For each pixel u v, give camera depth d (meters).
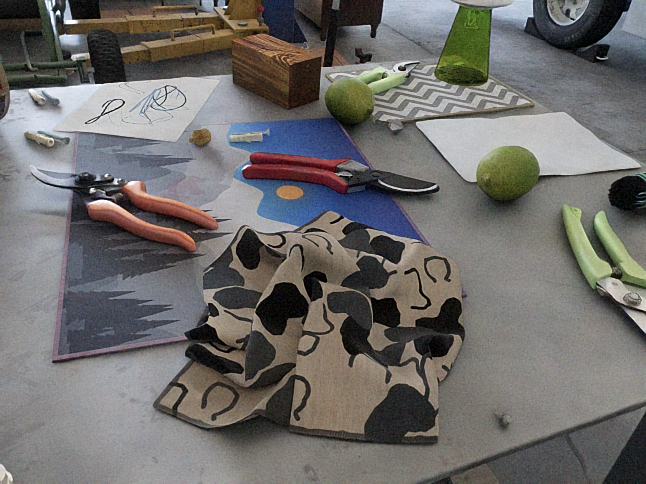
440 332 0.441
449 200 0.607
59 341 0.413
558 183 0.651
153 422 0.365
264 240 0.502
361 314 0.413
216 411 0.373
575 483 1.290
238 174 0.621
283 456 0.351
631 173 0.681
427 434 0.364
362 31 4.015
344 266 0.448
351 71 0.898
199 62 3.319
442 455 0.359
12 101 0.739
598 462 1.338
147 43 3.135
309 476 0.342
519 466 1.315
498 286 0.496
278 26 3.566
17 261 0.485
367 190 0.610
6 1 2.859
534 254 0.537
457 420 0.380
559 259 0.533
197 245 0.514
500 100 0.835
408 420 0.365
